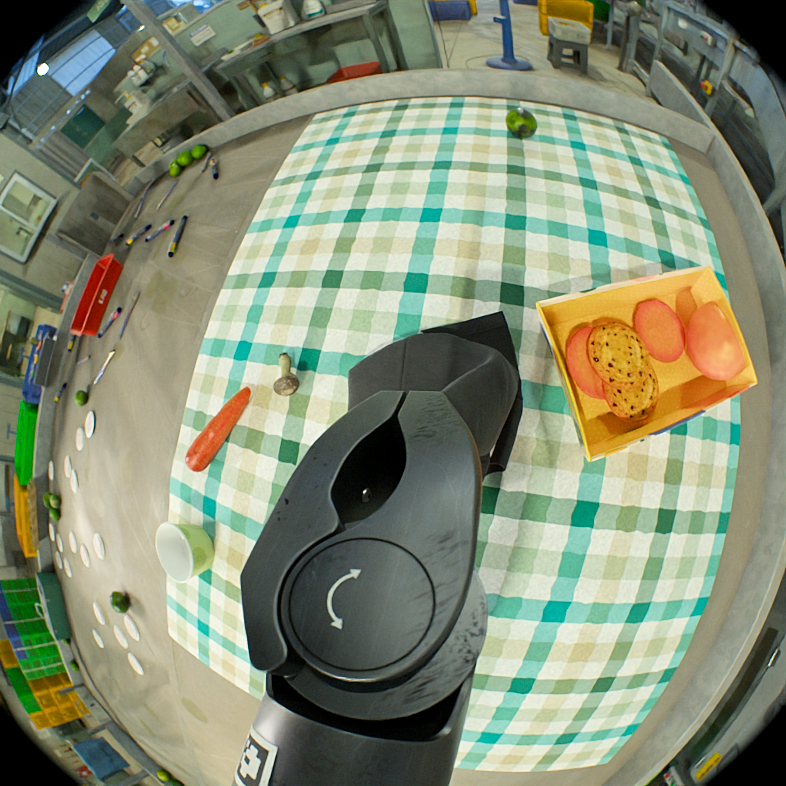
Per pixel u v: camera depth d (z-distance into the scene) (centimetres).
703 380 27.3
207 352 46.8
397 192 44.1
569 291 34.6
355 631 5.9
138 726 36.5
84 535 52.0
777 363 21.5
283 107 56.5
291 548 8.0
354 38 105.4
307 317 42.8
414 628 5.8
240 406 40.4
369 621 6.1
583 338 31.6
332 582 7.0
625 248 33.4
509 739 22.9
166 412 47.9
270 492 38.9
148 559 43.6
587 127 38.7
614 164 36.0
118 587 45.3
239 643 35.6
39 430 61.8
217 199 58.6
